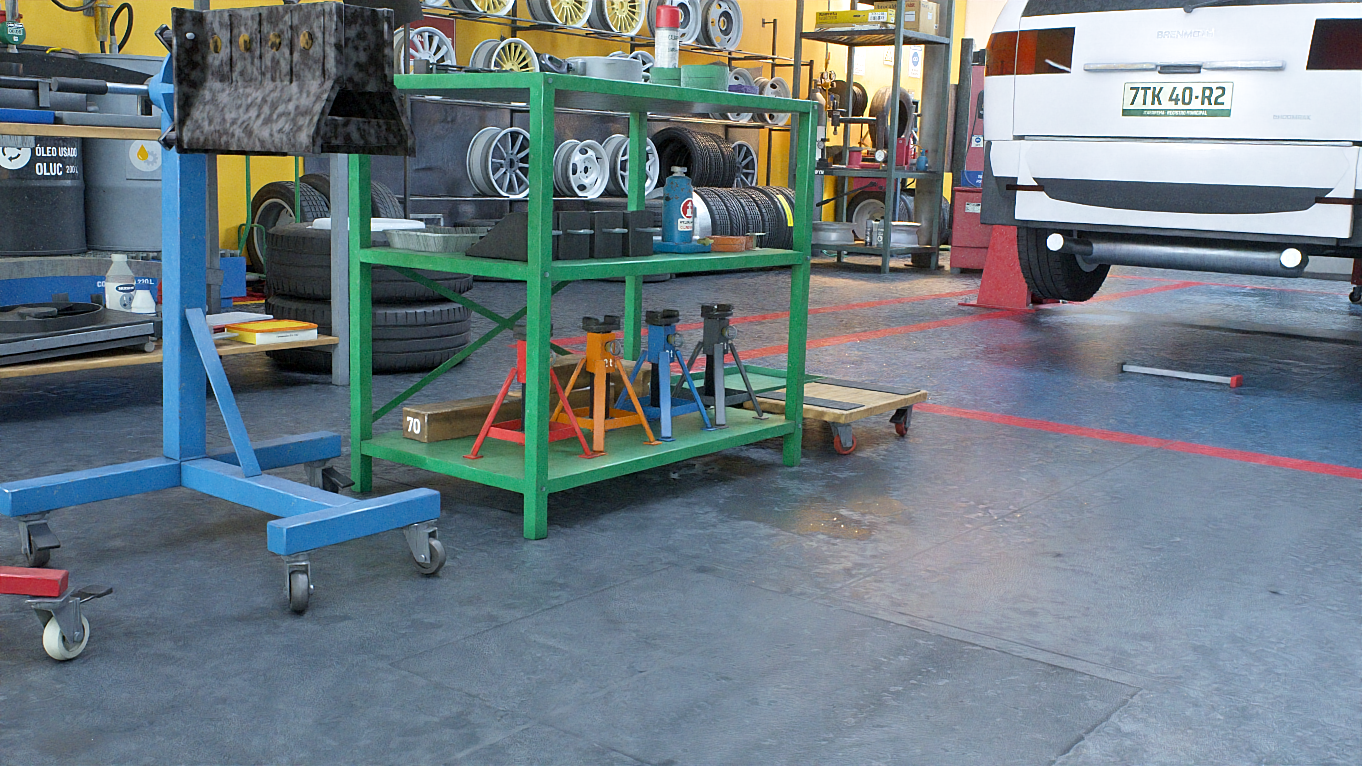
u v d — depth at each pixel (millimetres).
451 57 7819
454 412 3035
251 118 2240
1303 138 4672
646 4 9700
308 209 6878
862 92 11637
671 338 3177
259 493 2457
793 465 3424
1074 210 5227
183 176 2510
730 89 3237
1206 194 4877
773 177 11273
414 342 4635
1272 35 4706
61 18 6368
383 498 2387
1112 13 5060
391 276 4554
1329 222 4672
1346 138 4613
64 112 3538
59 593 1927
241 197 7265
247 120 2244
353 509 2307
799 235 3334
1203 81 4826
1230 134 4797
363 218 2916
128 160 6044
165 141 2390
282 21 2210
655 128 9941
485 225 8064
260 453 2755
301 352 4601
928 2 10000
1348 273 10772
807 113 3280
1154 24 4950
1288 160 4698
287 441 2823
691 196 3129
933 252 10461
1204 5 4819
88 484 2466
